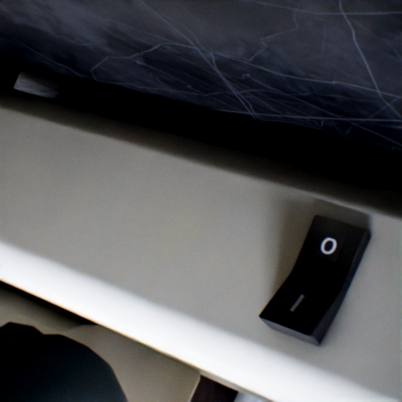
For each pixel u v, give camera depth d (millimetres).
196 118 251
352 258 199
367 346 192
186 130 267
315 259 203
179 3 179
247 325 208
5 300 305
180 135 240
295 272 204
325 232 203
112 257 233
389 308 192
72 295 238
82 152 250
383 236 199
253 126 235
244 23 174
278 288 207
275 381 202
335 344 196
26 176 257
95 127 252
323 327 195
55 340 138
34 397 131
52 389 131
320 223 205
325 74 181
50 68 267
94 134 250
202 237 222
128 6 192
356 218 203
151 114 267
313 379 197
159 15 189
